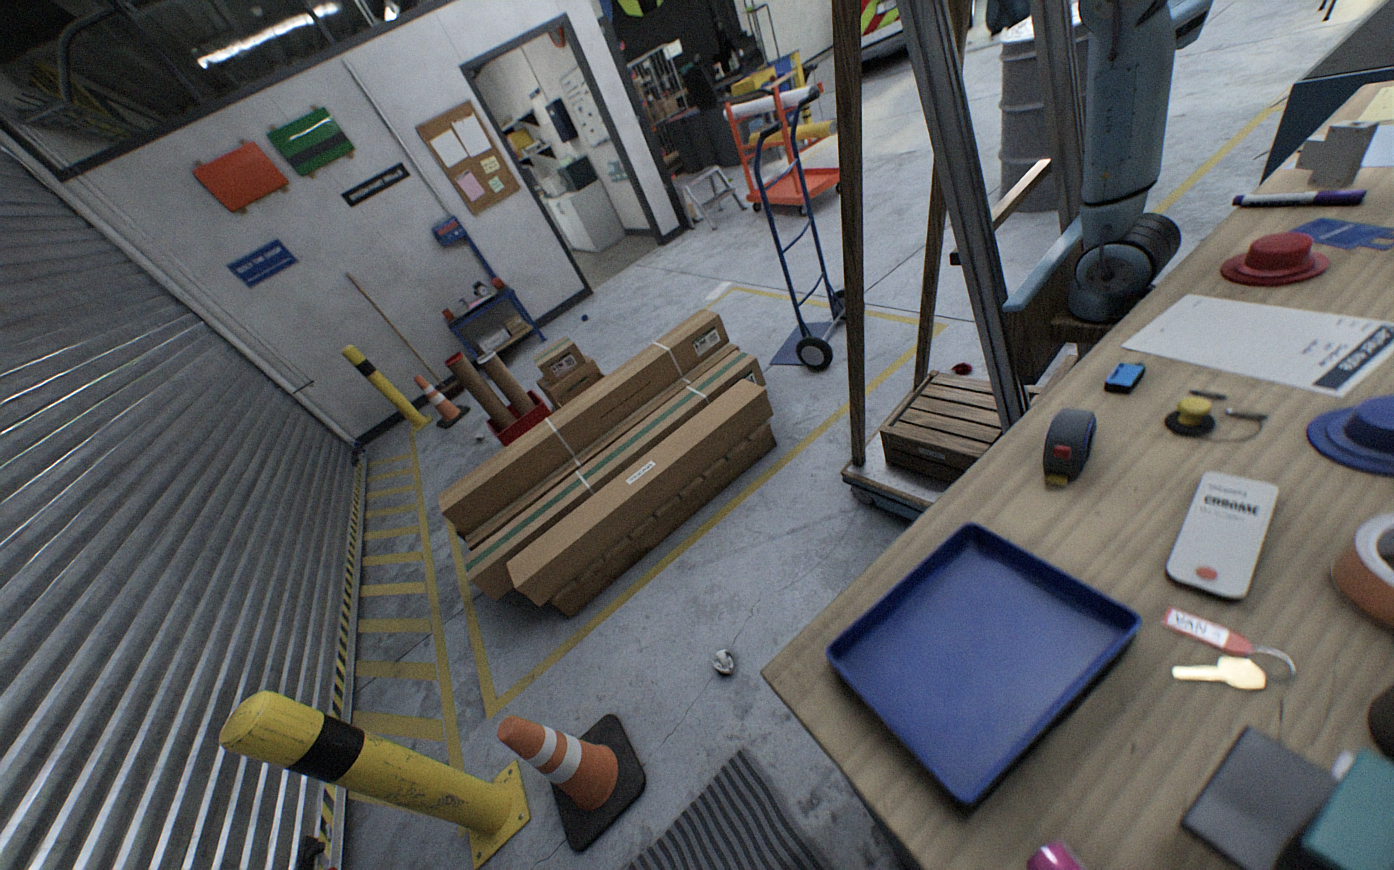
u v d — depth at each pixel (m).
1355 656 0.376
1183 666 0.412
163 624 1.614
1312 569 0.424
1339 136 0.710
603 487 1.990
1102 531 0.516
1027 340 0.932
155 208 3.305
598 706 1.601
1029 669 0.451
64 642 1.322
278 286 3.789
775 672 0.549
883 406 2.086
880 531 1.648
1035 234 2.566
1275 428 0.521
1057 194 1.084
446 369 4.655
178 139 3.242
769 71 5.702
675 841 1.230
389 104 3.723
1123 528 0.510
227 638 1.779
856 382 1.383
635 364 2.296
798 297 3.143
